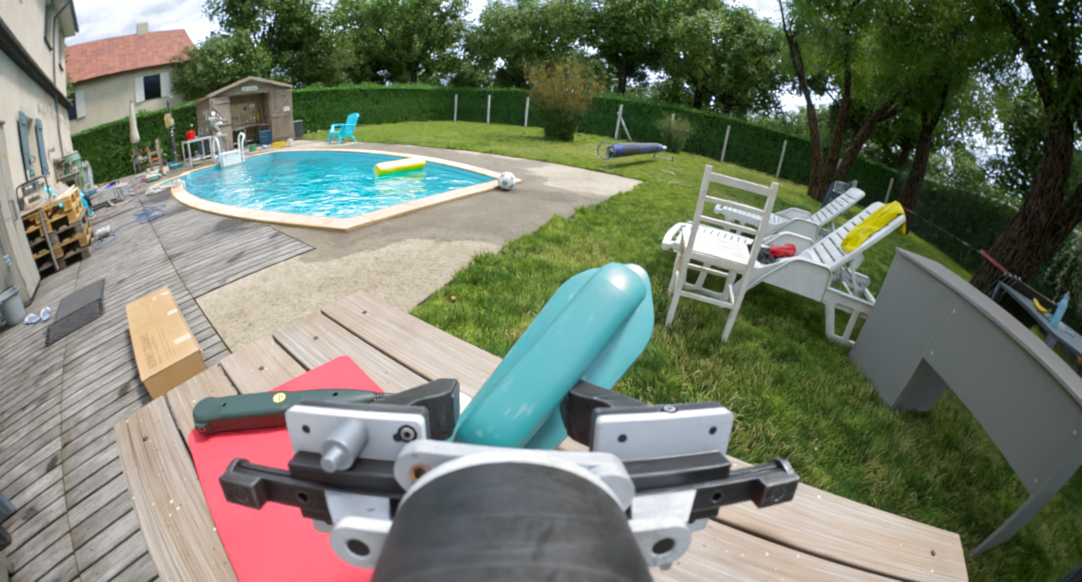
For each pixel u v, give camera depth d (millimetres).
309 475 86
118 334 1308
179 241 2504
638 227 3429
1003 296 1617
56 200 1601
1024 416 554
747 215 3398
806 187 12555
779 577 210
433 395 142
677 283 1812
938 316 1106
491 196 4056
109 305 1516
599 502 63
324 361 398
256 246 2454
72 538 436
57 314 1283
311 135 12411
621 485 76
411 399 135
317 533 220
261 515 219
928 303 1178
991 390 744
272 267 2170
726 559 231
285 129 10193
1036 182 1858
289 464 85
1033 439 487
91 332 1257
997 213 4390
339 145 8689
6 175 912
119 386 1027
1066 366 471
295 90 12196
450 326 1766
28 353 922
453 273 2188
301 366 399
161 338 1163
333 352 414
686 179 7025
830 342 1890
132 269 1971
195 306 1655
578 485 65
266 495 84
